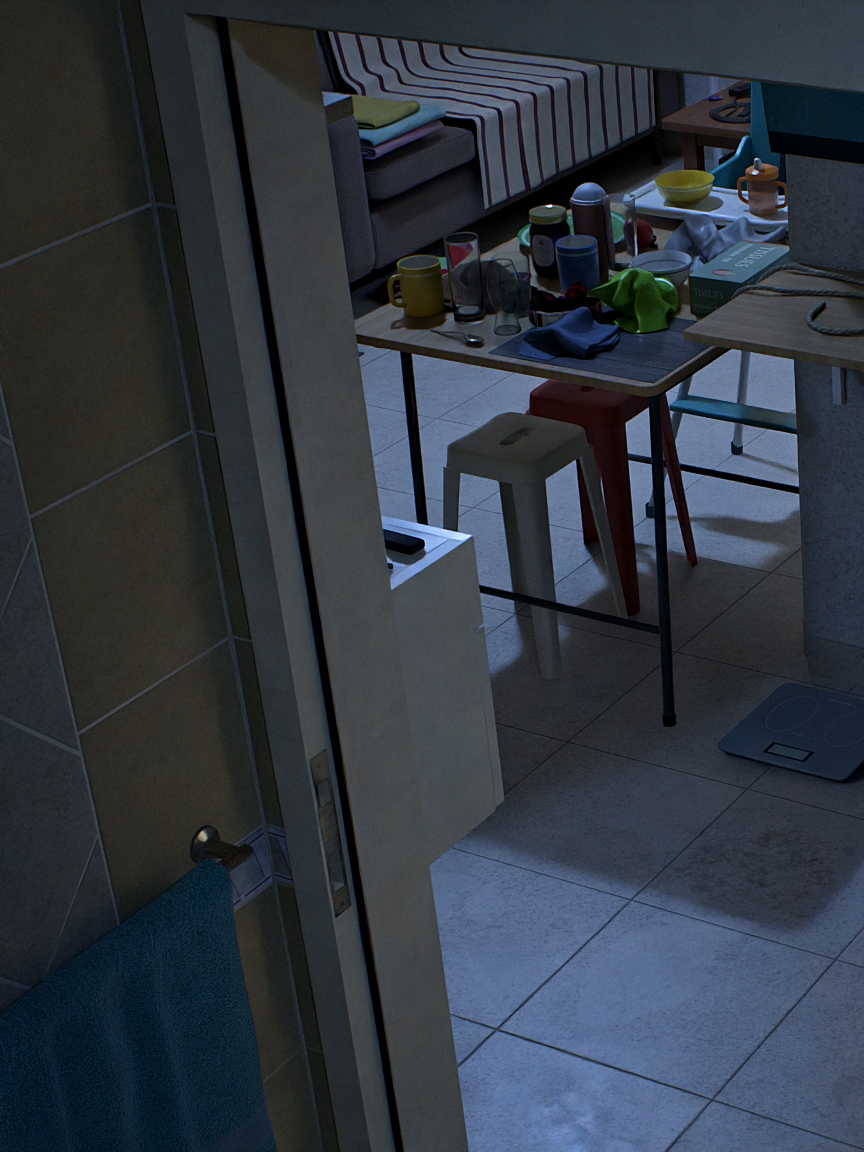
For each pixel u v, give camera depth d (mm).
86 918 2096
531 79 7024
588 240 4523
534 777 4388
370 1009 2400
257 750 2247
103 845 2097
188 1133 2185
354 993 2369
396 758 2348
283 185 2020
